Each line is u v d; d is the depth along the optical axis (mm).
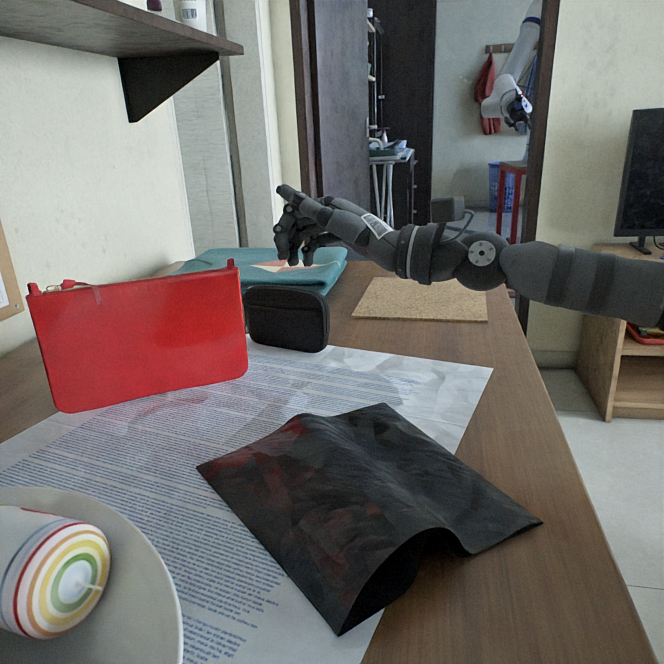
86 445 577
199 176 2186
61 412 647
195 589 392
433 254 573
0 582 248
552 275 537
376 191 3774
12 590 244
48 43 913
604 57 1983
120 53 1061
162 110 1310
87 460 551
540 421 582
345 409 623
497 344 779
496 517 439
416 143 5147
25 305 886
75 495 317
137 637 256
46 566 250
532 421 583
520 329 828
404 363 732
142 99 1155
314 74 2306
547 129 2094
